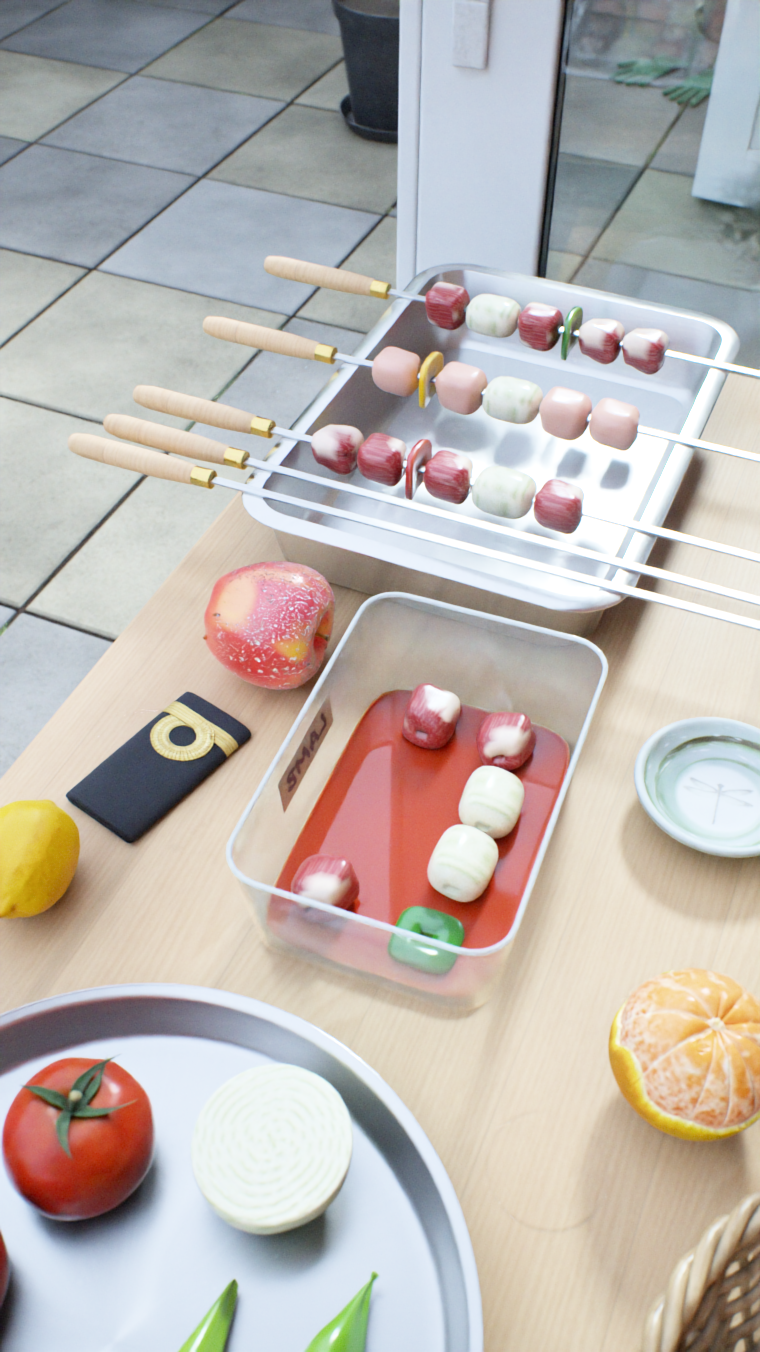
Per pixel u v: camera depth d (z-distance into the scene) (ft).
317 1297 1.740
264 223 9.024
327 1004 2.055
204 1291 1.745
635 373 3.281
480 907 2.160
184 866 2.243
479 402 2.923
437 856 2.144
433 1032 2.020
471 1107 1.934
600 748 2.433
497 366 3.344
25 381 7.632
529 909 2.181
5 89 10.673
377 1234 1.798
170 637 2.644
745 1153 1.884
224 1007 1.963
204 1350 1.637
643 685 2.548
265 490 2.660
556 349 3.334
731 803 2.305
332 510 2.614
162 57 11.163
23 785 2.370
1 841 2.074
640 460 3.060
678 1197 1.839
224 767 2.400
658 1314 1.523
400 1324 1.716
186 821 2.312
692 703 2.514
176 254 8.715
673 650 2.617
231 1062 1.979
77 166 9.654
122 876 2.228
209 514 6.756
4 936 2.143
